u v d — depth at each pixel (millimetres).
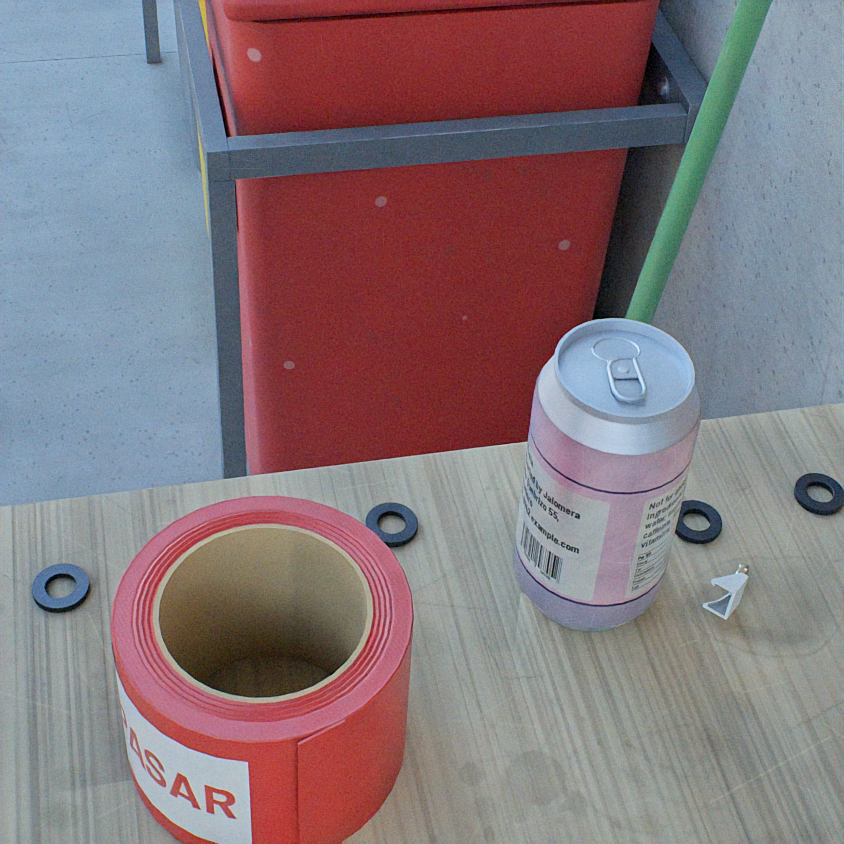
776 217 1273
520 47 1324
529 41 1322
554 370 569
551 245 1492
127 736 548
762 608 651
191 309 2106
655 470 563
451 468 699
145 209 2264
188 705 506
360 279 1465
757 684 622
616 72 1366
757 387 1349
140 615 532
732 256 1373
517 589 650
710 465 712
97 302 2104
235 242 1342
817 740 604
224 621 592
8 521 659
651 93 1531
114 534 657
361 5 1253
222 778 513
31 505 666
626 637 635
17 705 591
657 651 631
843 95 1136
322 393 1560
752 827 573
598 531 583
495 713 603
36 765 572
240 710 506
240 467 1529
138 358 2027
